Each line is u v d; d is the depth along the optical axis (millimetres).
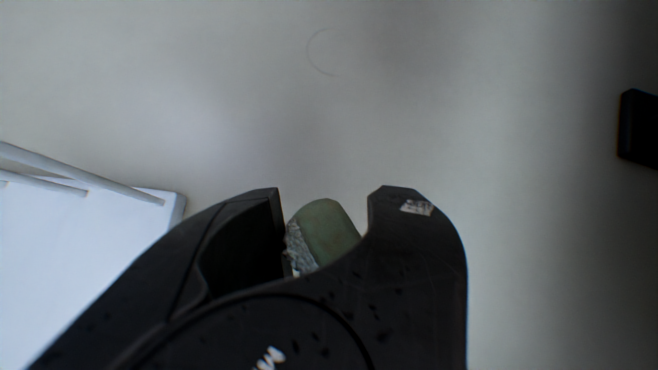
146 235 189
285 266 127
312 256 102
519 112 262
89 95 230
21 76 229
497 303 214
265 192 113
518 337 209
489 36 283
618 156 257
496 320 211
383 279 51
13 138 216
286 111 242
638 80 285
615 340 215
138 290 53
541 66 279
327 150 236
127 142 222
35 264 178
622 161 258
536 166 249
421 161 240
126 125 226
